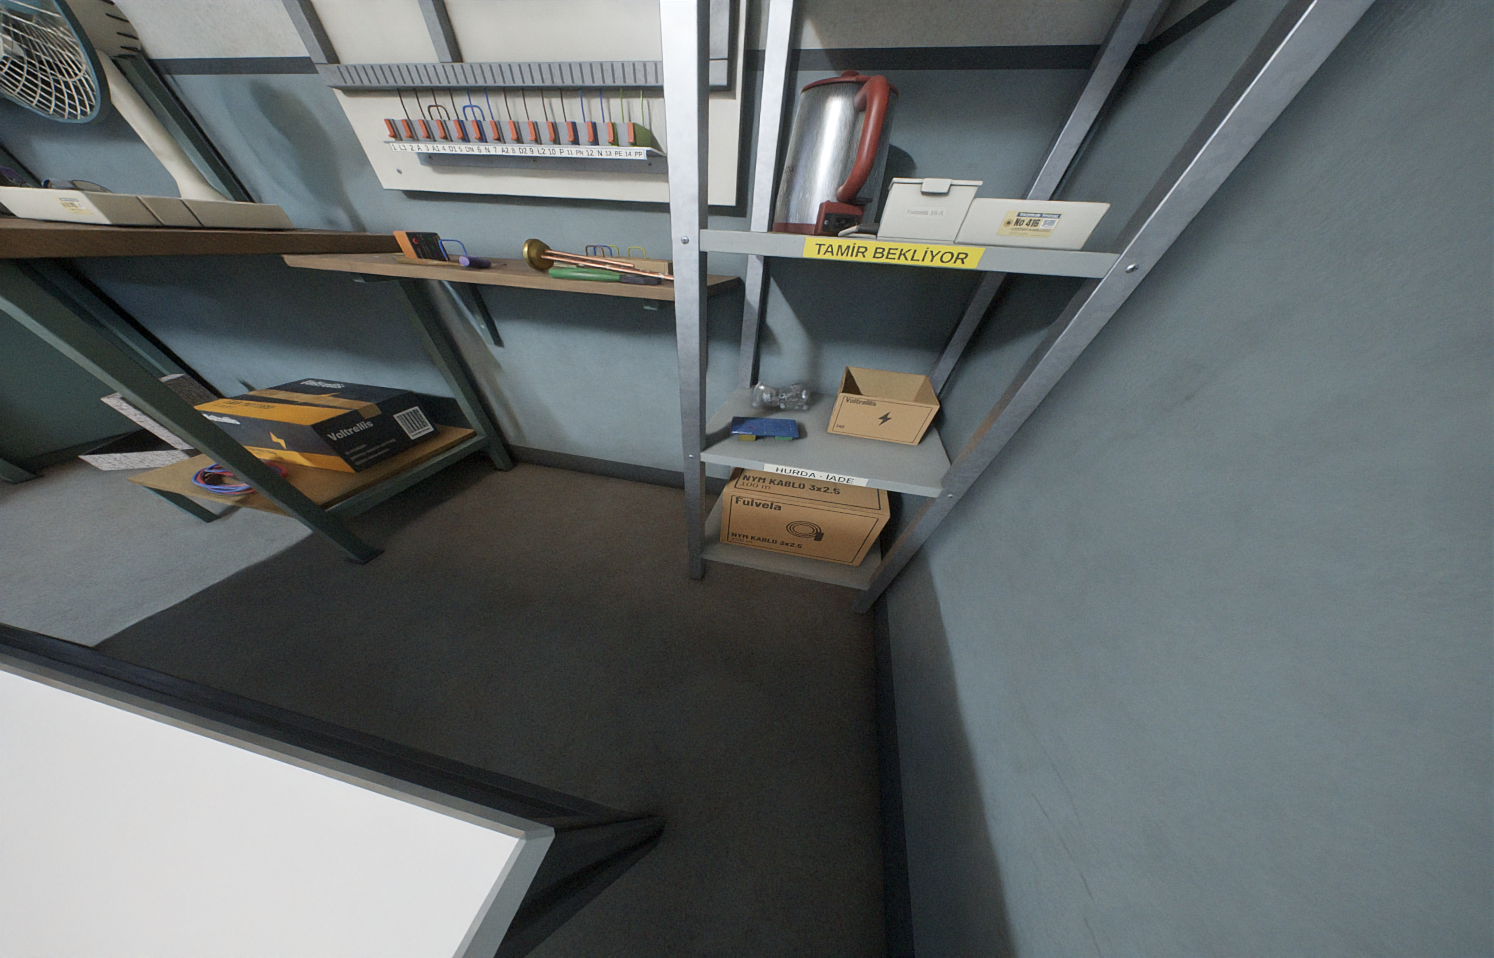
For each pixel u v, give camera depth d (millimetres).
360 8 578
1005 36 489
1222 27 359
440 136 624
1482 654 148
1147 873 235
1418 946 145
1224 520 247
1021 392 444
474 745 656
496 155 679
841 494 790
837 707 741
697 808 600
